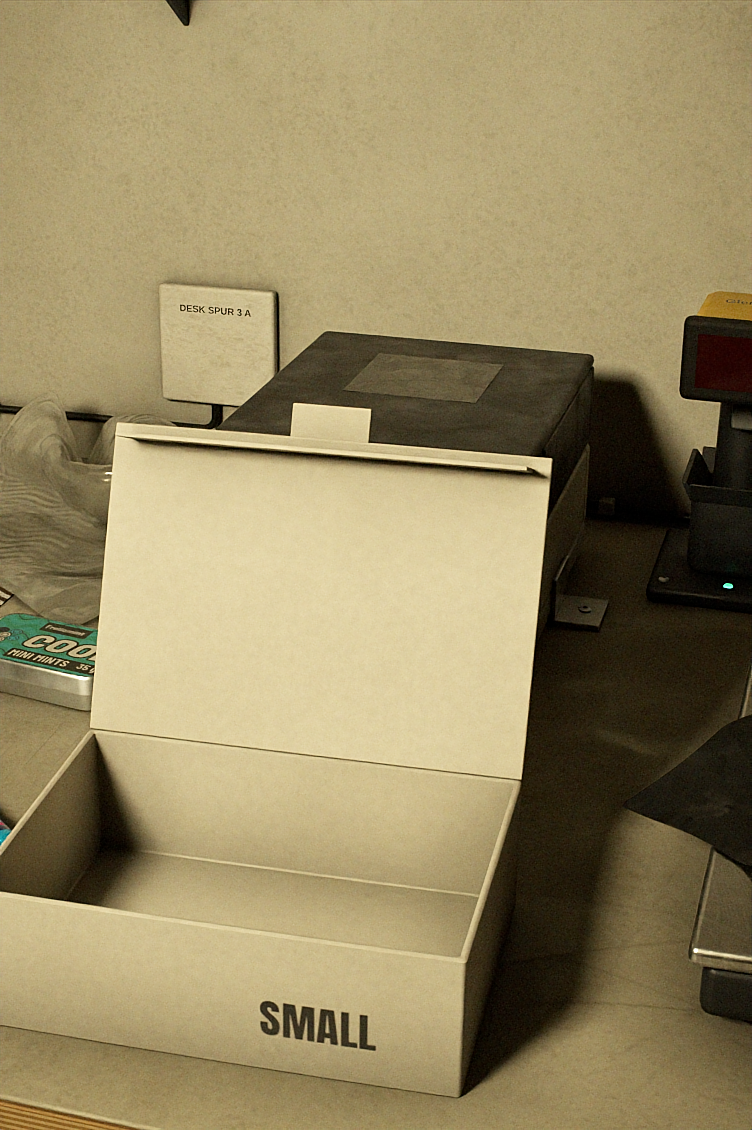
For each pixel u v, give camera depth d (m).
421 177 1.219
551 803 0.910
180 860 0.851
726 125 1.150
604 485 1.264
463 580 0.805
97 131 1.269
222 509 0.827
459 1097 0.702
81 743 0.827
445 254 1.234
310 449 0.795
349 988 0.692
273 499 0.822
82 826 0.834
